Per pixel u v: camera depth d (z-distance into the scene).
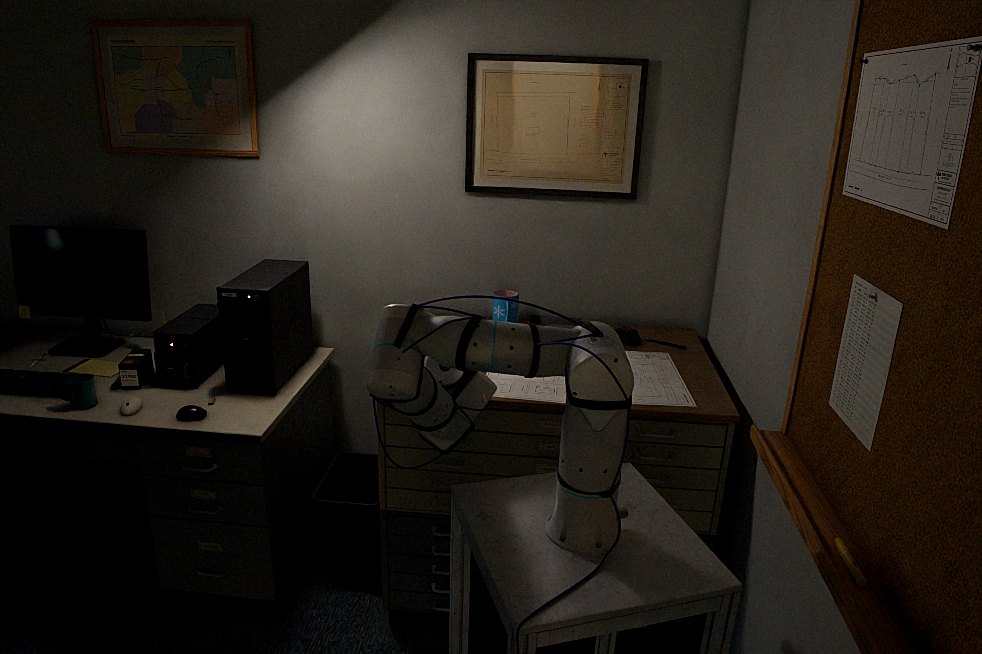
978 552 0.919
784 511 1.734
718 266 2.589
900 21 1.223
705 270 2.628
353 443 3.017
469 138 2.536
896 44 1.236
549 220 2.624
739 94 2.406
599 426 1.333
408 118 2.551
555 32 2.407
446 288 2.749
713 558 1.407
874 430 1.251
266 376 2.383
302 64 2.523
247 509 2.250
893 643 1.059
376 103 2.544
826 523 1.364
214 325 2.536
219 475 2.218
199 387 2.446
